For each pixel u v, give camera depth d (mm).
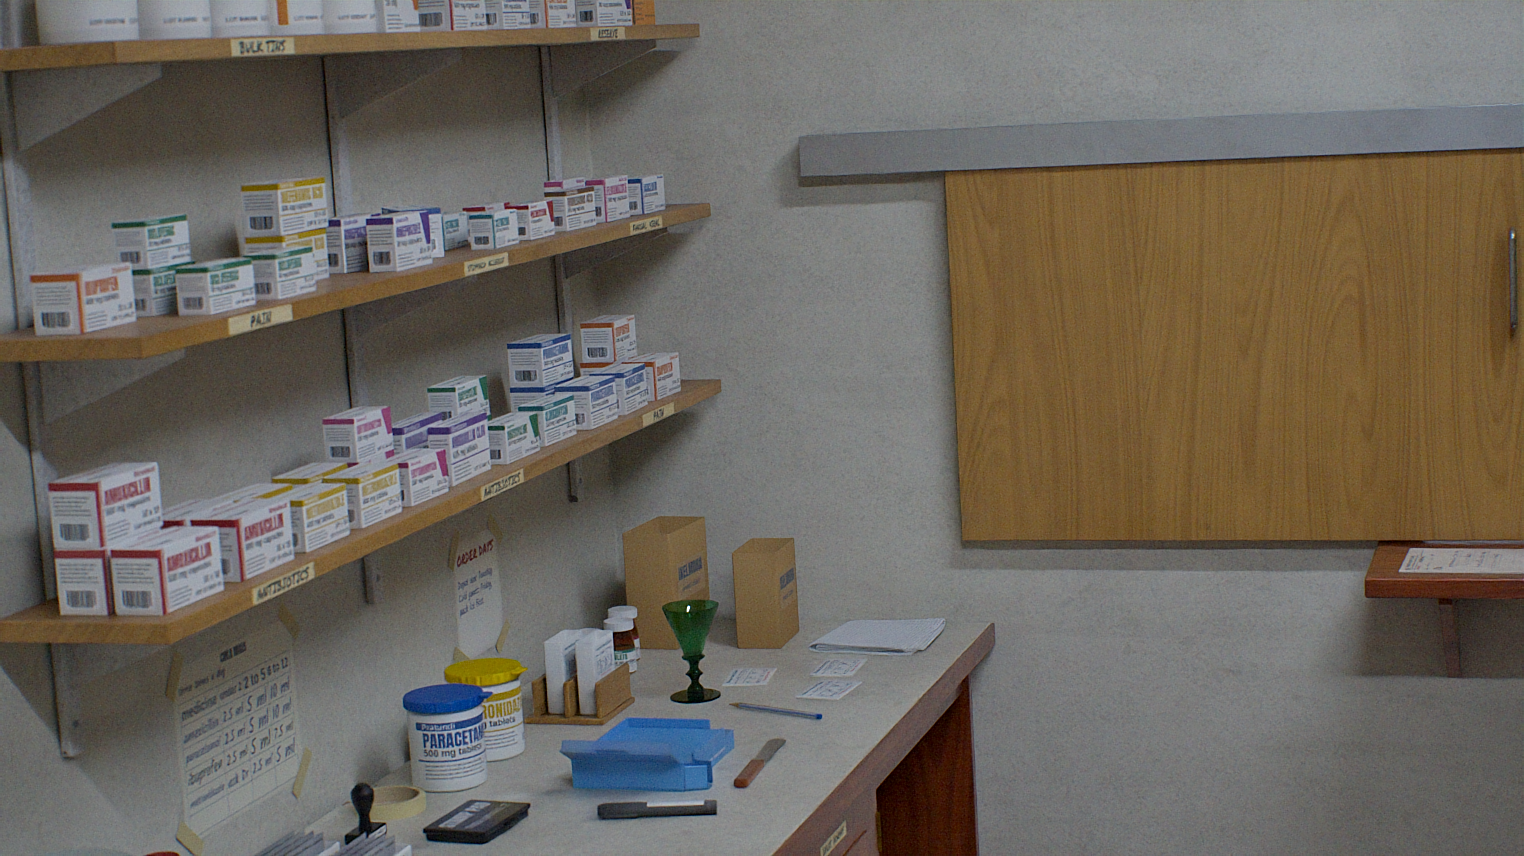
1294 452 3613
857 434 3834
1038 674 3808
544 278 3718
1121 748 3788
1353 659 3667
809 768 3093
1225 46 3588
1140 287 3641
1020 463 3732
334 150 3077
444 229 3137
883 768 3374
